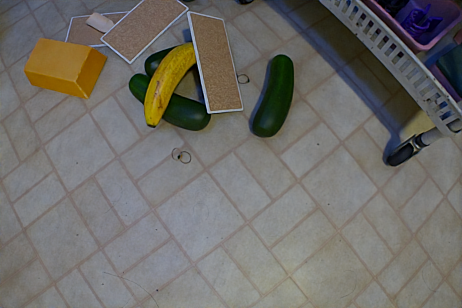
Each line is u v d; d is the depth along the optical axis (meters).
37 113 0.467
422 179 0.458
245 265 0.416
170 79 0.402
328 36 0.526
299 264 0.418
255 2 0.541
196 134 0.465
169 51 0.443
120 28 0.497
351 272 0.416
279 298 0.404
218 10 0.532
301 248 0.424
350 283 0.411
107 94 0.479
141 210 0.431
